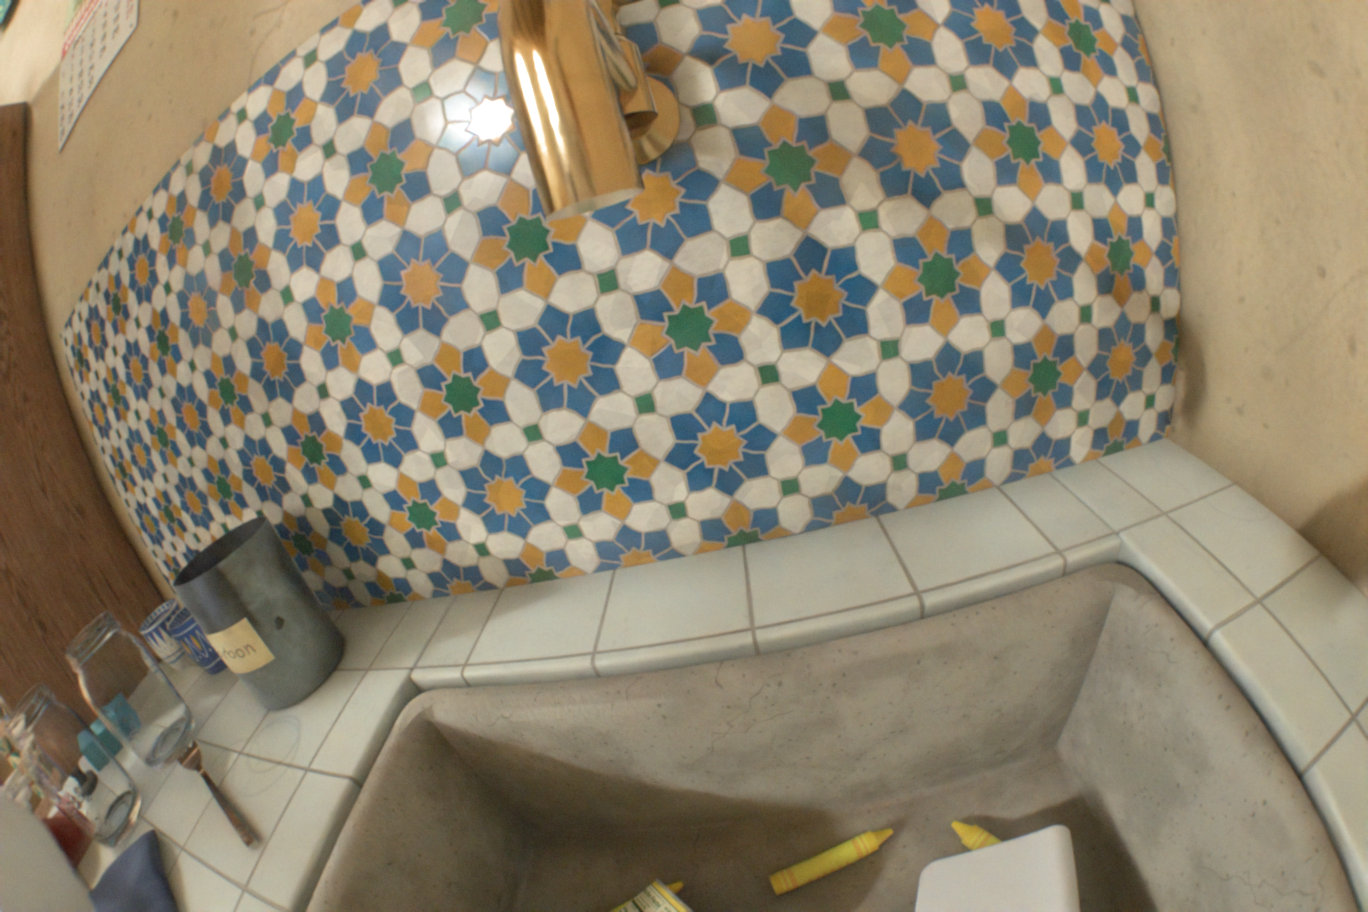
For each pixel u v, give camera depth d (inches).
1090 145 8.36
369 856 7.50
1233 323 7.82
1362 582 3.63
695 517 13.77
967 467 12.69
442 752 11.21
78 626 12.56
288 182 9.73
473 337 11.77
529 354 11.93
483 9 7.99
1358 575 3.81
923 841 10.45
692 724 10.44
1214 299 8.34
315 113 8.90
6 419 9.01
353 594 16.10
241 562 10.70
